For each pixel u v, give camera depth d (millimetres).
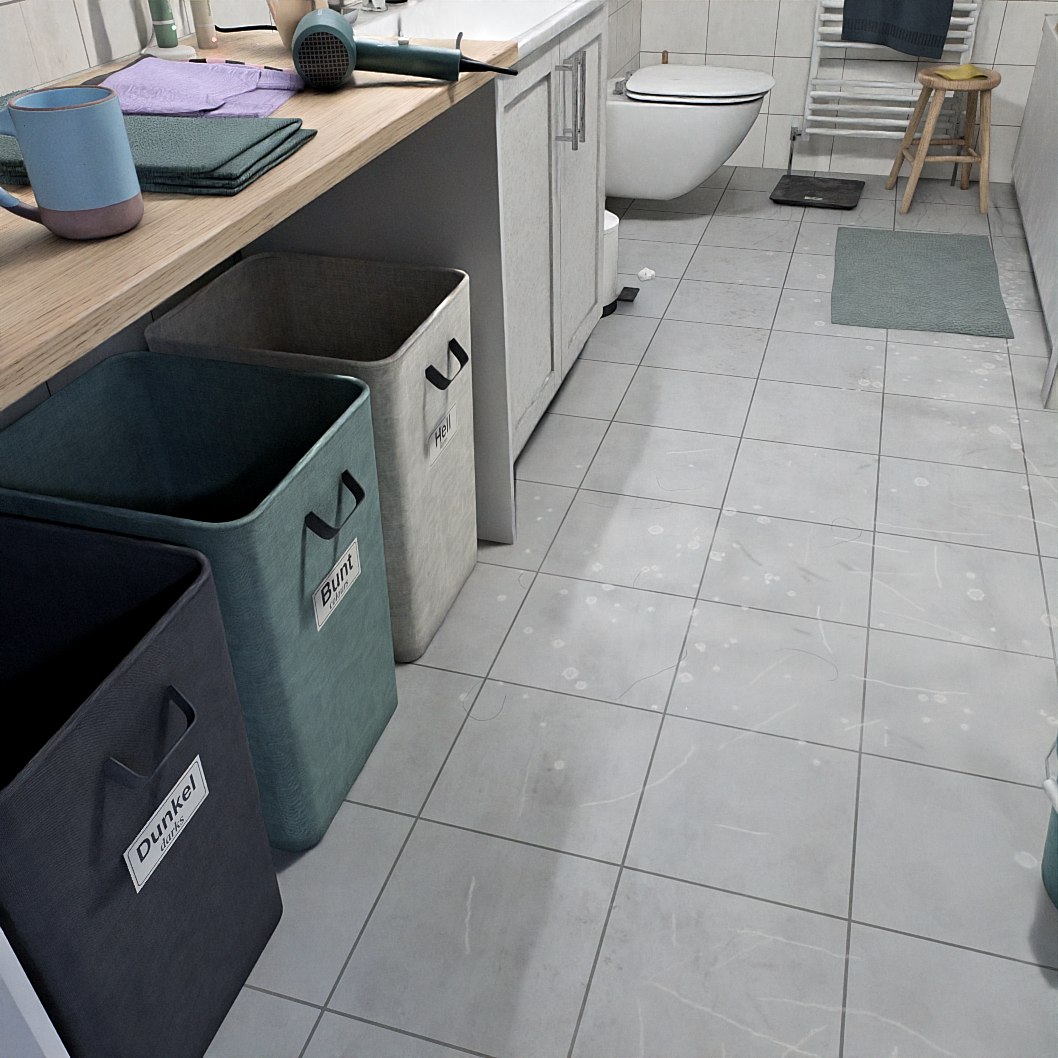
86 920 938
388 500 1552
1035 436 2319
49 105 853
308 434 1451
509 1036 1222
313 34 1230
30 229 884
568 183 2196
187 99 1179
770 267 3178
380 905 1371
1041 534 2016
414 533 1621
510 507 1979
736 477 2208
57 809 871
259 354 1455
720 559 1973
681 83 3185
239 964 1256
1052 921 1330
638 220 3556
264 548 1152
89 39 1409
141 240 855
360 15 1973
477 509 2005
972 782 1518
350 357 1842
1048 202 2909
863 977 1273
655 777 1539
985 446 2289
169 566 1088
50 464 1365
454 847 1445
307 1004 1261
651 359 2679
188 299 1613
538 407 2210
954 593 1874
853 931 1324
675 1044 1210
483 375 1831
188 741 1055
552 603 1877
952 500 2119
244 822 1205
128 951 1014
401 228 1717
